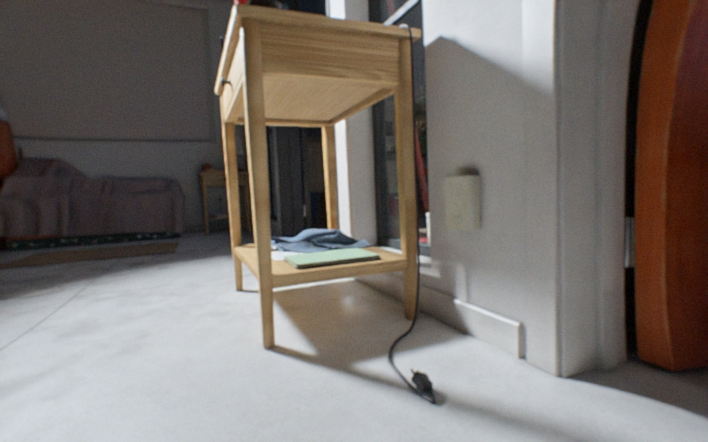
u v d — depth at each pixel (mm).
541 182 640
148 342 881
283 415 564
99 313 1132
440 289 947
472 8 780
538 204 648
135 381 690
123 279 1623
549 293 639
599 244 642
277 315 1037
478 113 785
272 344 817
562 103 604
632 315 884
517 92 689
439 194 924
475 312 816
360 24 841
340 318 988
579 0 605
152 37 3581
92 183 3170
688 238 659
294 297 1211
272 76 815
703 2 618
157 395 637
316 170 4369
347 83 891
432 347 783
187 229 3791
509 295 739
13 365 815
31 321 1098
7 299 1388
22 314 1178
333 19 816
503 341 746
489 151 763
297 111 1228
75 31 3362
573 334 637
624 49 651
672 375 654
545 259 642
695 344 670
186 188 3782
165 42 3626
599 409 549
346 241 1203
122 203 3115
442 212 918
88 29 3394
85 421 579
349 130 1413
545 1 612
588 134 630
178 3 3618
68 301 1292
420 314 992
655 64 638
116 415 585
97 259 2225
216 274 1643
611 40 620
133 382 687
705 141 659
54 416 605
